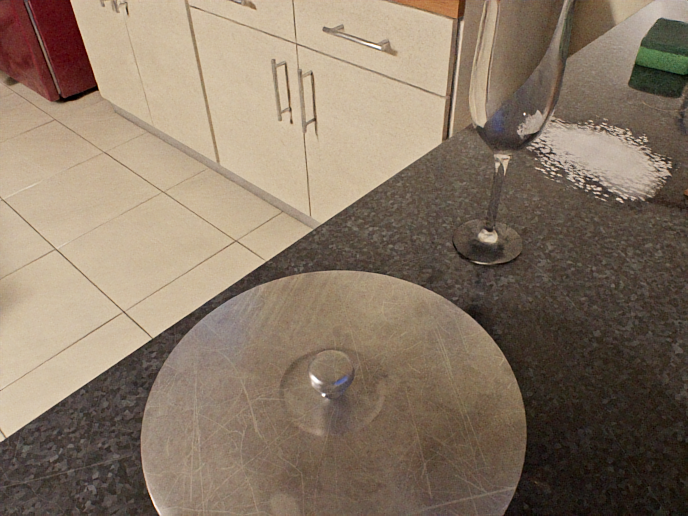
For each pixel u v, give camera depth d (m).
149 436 0.286
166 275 1.731
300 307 0.340
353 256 0.482
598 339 0.410
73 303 1.655
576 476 0.336
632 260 0.469
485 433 0.279
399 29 1.173
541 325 0.421
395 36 1.190
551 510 0.322
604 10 1.383
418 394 0.291
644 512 0.319
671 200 0.526
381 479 0.259
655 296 0.439
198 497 0.260
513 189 0.545
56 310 1.636
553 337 0.413
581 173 0.560
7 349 1.535
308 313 0.335
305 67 1.432
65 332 1.574
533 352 0.404
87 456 0.354
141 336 1.557
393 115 1.310
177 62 1.843
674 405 0.369
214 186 2.063
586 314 0.428
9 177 2.146
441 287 0.453
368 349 0.312
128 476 0.344
